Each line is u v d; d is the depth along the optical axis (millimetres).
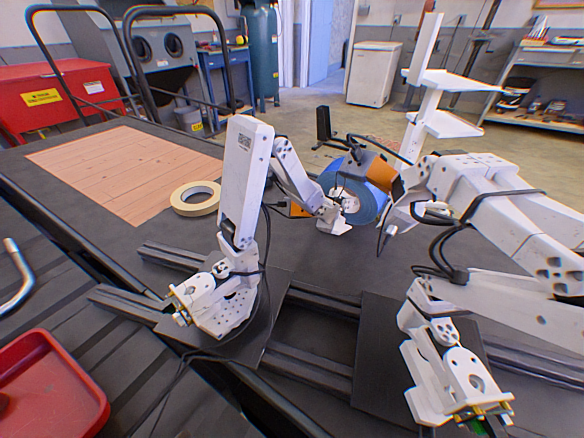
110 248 501
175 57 2346
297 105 4175
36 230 543
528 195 178
